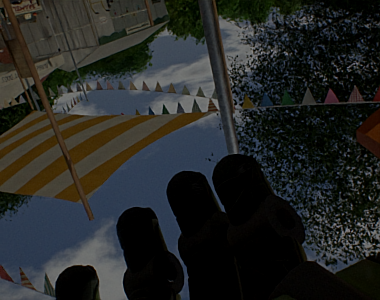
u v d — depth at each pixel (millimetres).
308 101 4979
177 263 117
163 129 4619
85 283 110
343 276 58
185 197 111
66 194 3239
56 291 109
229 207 95
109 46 12153
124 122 5092
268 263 81
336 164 8836
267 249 84
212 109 5689
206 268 99
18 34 2199
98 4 10944
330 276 53
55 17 11302
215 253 102
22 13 9033
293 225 90
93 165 3789
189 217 109
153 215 121
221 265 99
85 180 3447
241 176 95
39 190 3523
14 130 5954
